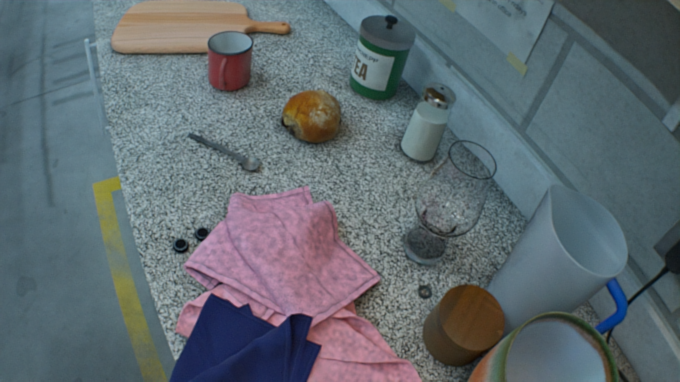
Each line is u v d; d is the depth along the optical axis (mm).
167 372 1267
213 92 771
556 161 642
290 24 970
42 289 1329
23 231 1451
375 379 487
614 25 476
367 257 607
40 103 1909
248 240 533
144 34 833
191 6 932
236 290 517
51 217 1523
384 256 613
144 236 562
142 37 825
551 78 606
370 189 687
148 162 644
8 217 1470
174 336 485
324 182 680
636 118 491
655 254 507
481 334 488
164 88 759
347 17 1010
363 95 829
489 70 714
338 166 706
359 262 593
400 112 824
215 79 761
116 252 1498
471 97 746
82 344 1249
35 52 2177
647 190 502
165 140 678
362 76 803
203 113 732
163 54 826
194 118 721
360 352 497
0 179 1572
